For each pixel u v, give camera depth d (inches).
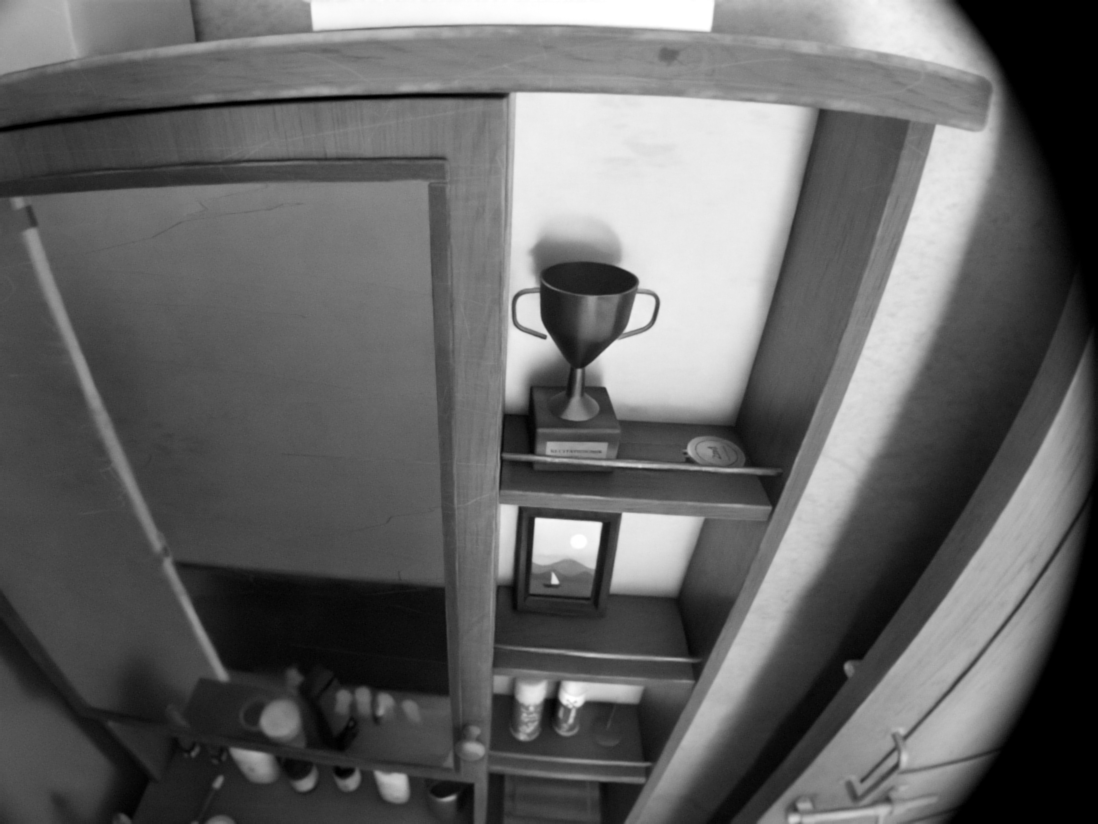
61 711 33.59
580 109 15.47
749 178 15.90
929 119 9.42
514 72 10.03
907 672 19.36
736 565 19.57
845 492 22.97
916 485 22.34
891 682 19.76
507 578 26.94
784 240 16.76
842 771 24.35
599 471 18.51
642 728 30.47
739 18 14.32
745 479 18.12
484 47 9.85
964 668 19.21
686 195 16.42
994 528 15.01
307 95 10.74
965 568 16.07
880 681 19.81
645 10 9.34
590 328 15.62
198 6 15.57
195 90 10.73
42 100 11.02
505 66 9.99
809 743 24.29
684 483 18.03
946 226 16.50
